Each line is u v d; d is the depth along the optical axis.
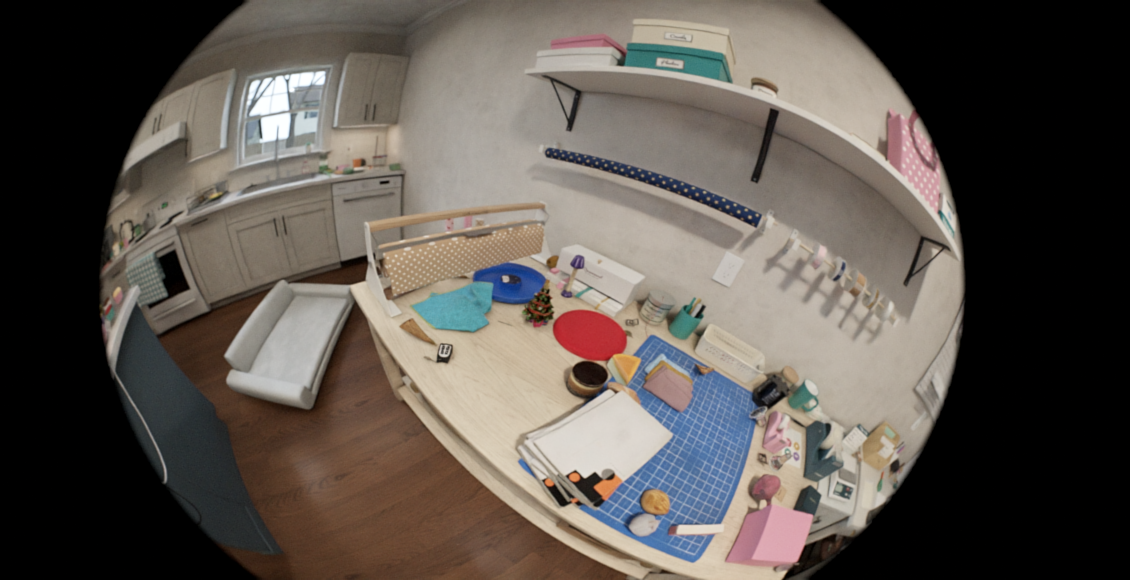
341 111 1.371
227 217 0.941
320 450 0.730
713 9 0.270
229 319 1.093
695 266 0.778
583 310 0.808
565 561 0.519
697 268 0.775
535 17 0.693
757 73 0.358
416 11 0.932
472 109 1.184
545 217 1.135
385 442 0.894
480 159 1.278
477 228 0.839
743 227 0.626
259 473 0.449
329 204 1.584
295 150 1.490
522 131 1.040
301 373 0.920
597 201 0.944
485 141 1.208
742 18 0.229
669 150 0.693
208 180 0.855
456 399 0.485
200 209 0.722
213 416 0.452
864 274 0.347
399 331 0.617
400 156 1.903
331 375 1.108
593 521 0.285
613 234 0.950
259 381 0.729
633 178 0.737
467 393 0.504
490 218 1.378
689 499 0.309
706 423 0.488
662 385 0.569
